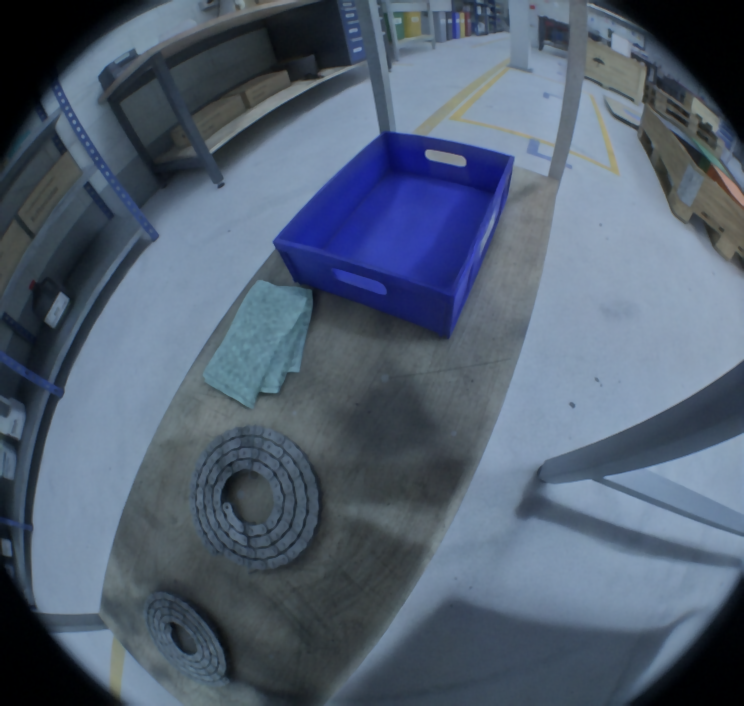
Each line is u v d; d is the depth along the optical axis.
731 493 0.369
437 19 2.210
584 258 0.775
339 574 0.356
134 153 1.119
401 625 0.478
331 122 1.345
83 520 0.629
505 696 0.334
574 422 0.601
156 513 0.415
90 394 0.839
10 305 0.692
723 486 0.397
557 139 0.517
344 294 0.514
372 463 0.416
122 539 0.394
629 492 0.351
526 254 0.526
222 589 0.354
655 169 0.966
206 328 0.850
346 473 0.415
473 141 1.098
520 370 0.671
